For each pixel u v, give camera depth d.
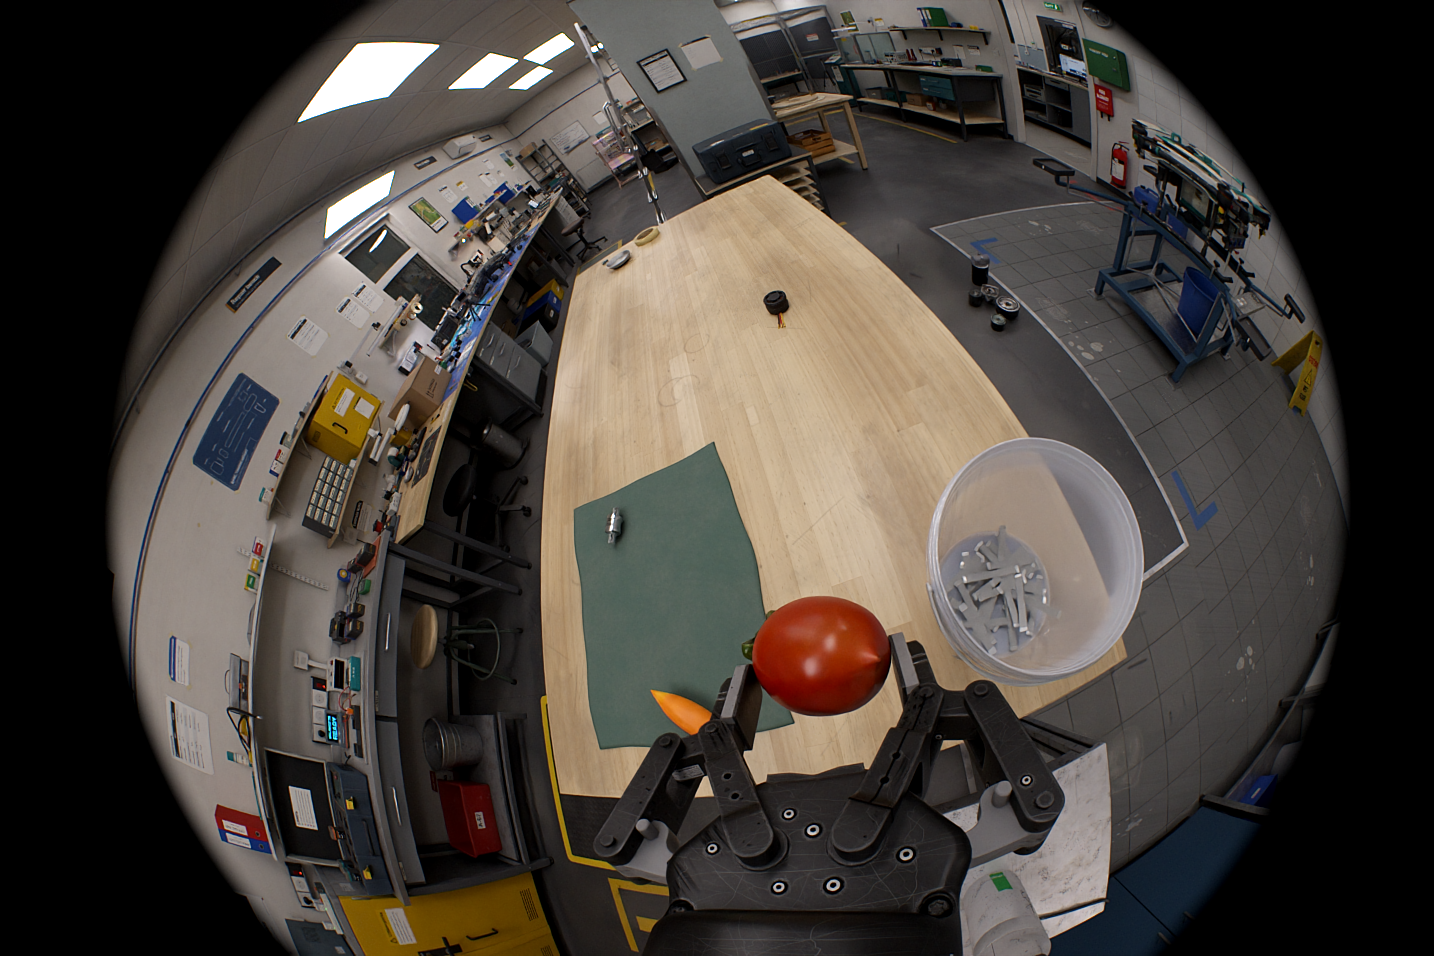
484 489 2.609
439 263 2.636
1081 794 0.273
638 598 0.599
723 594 0.542
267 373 0.961
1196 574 0.648
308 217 0.989
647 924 0.971
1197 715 0.452
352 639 1.074
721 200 1.126
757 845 0.071
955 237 1.704
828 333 0.653
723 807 0.088
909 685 0.117
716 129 1.812
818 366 0.632
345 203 1.183
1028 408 1.216
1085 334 1.168
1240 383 0.567
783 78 4.033
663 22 0.950
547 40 1.539
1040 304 1.324
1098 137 0.907
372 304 1.813
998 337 1.376
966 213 1.747
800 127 3.624
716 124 1.775
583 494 0.752
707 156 1.666
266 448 0.979
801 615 0.150
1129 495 0.907
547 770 1.474
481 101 2.236
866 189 2.249
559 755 0.544
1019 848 0.053
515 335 3.175
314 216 1.047
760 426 0.632
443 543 2.168
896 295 0.625
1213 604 0.558
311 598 1.133
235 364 0.698
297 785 0.545
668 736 0.131
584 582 0.658
